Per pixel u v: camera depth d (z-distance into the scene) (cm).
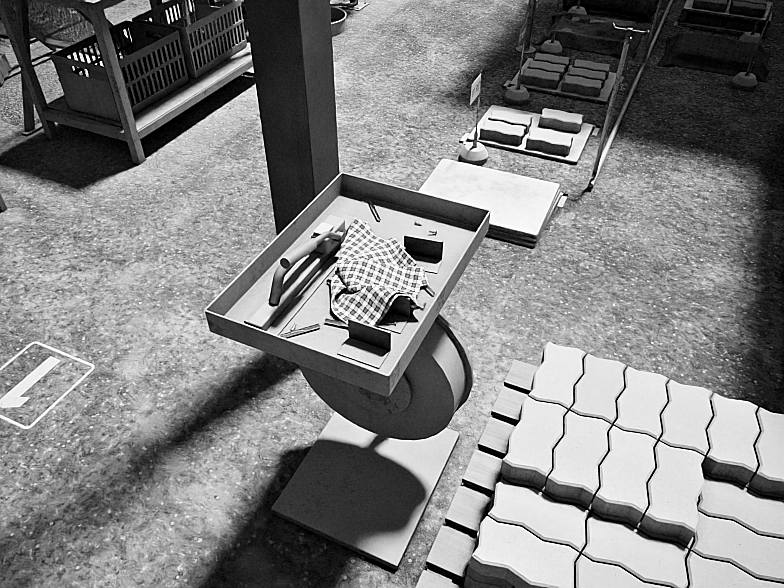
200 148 345.1
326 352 126.2
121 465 200.0
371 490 190.9
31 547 180.3
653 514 149.2
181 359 232.9
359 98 391.2
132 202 306.8
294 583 173.4
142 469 199.0
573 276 268.9
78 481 195.8
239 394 221.2
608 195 314.4
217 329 128.8
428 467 196.9
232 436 208.3
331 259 147.0
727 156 343.1
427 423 173.1
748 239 288.8
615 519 155.2
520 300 257.7
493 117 356.8
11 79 393.3
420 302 137.1
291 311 134.2
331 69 180.1
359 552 178.9
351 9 507.3
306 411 216.0
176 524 185.7
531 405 172.4
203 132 358.3
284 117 179.2
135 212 300.8
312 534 183.7
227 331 127.7
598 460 159.9
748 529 154.1
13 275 266.7
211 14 366.0
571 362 184.0
